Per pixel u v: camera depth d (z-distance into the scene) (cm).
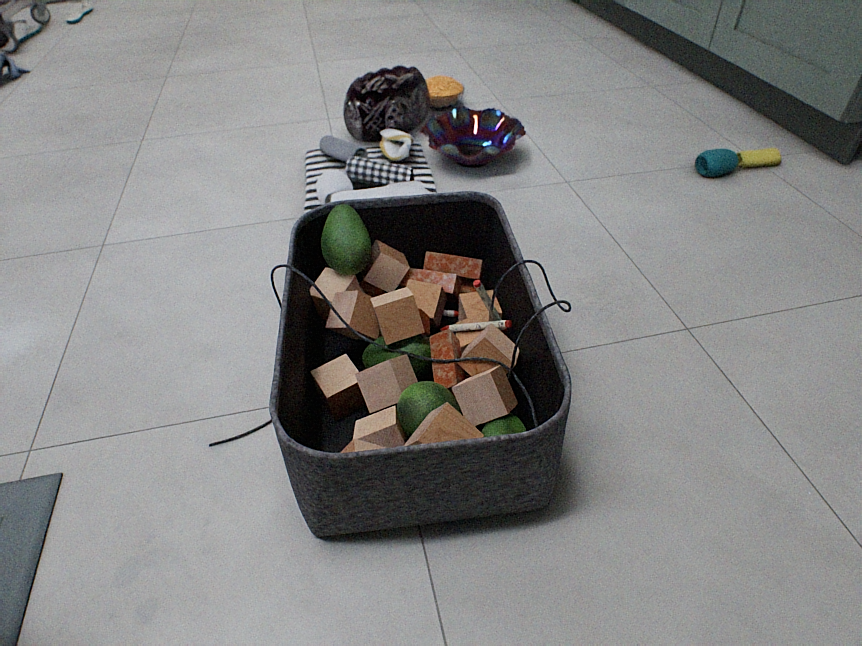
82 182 114.8
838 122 116.2
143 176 116.2
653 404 70.2
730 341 78.2
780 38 119.8
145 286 88.9
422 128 117.1
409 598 53.2
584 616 51.7
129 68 168.0
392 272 79.6
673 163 117.7
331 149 112.6
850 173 114.4
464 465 49.9
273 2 225.1
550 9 211.3
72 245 97.8
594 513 59.4
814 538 56.8
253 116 138.4
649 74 157.8
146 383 73.6
